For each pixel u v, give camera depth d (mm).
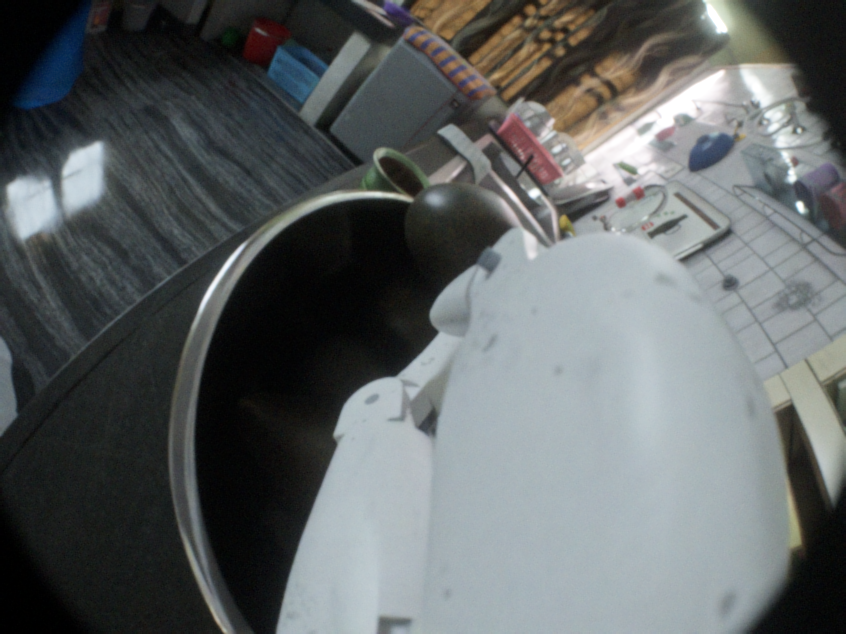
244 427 140
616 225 979
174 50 1270
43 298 559
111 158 846
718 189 661
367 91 1541
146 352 159
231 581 79
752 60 970
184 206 1030
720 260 540
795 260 352
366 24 1273
